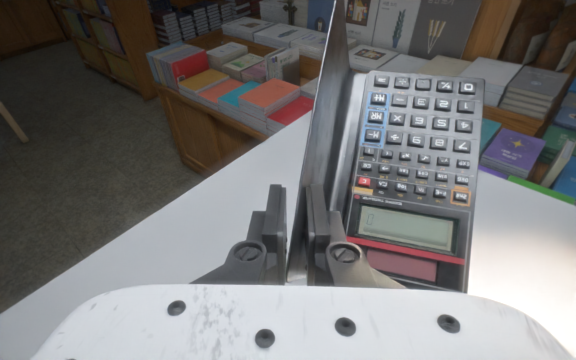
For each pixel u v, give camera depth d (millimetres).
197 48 1606
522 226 509
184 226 558
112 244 539
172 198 1846
